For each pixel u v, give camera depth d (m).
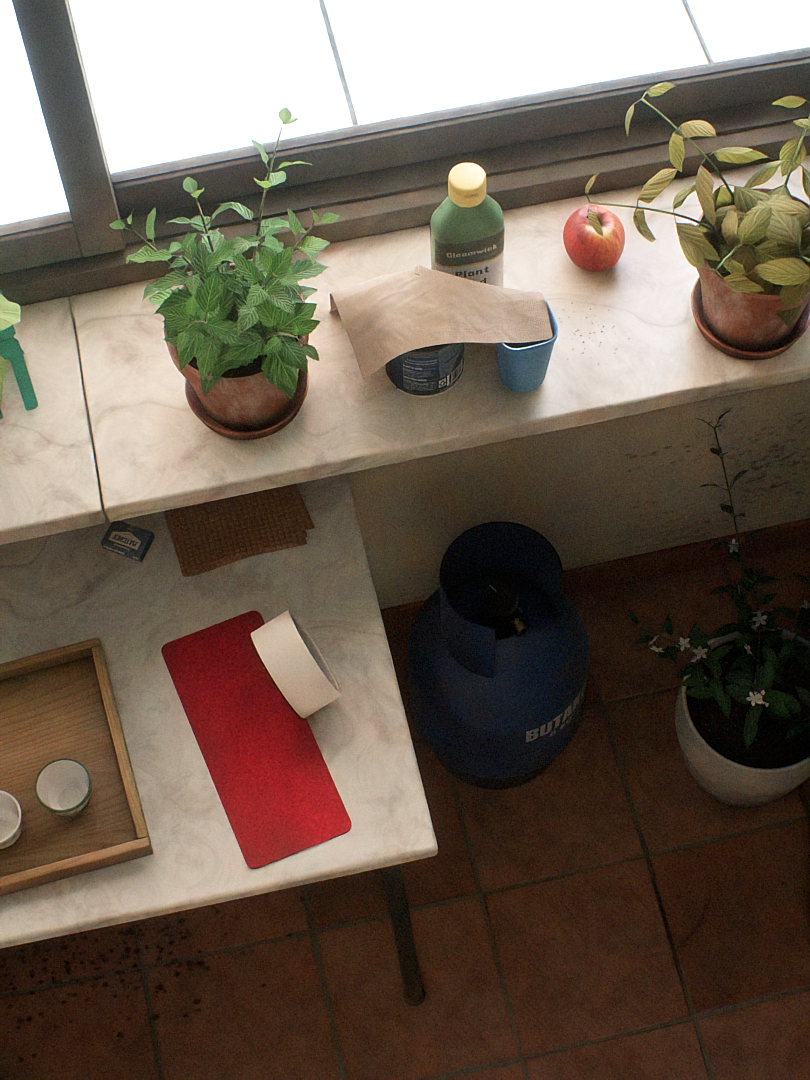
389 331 1.910
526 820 2.777
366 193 2.092
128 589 2.142
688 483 2.738
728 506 2.556
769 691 2.615
